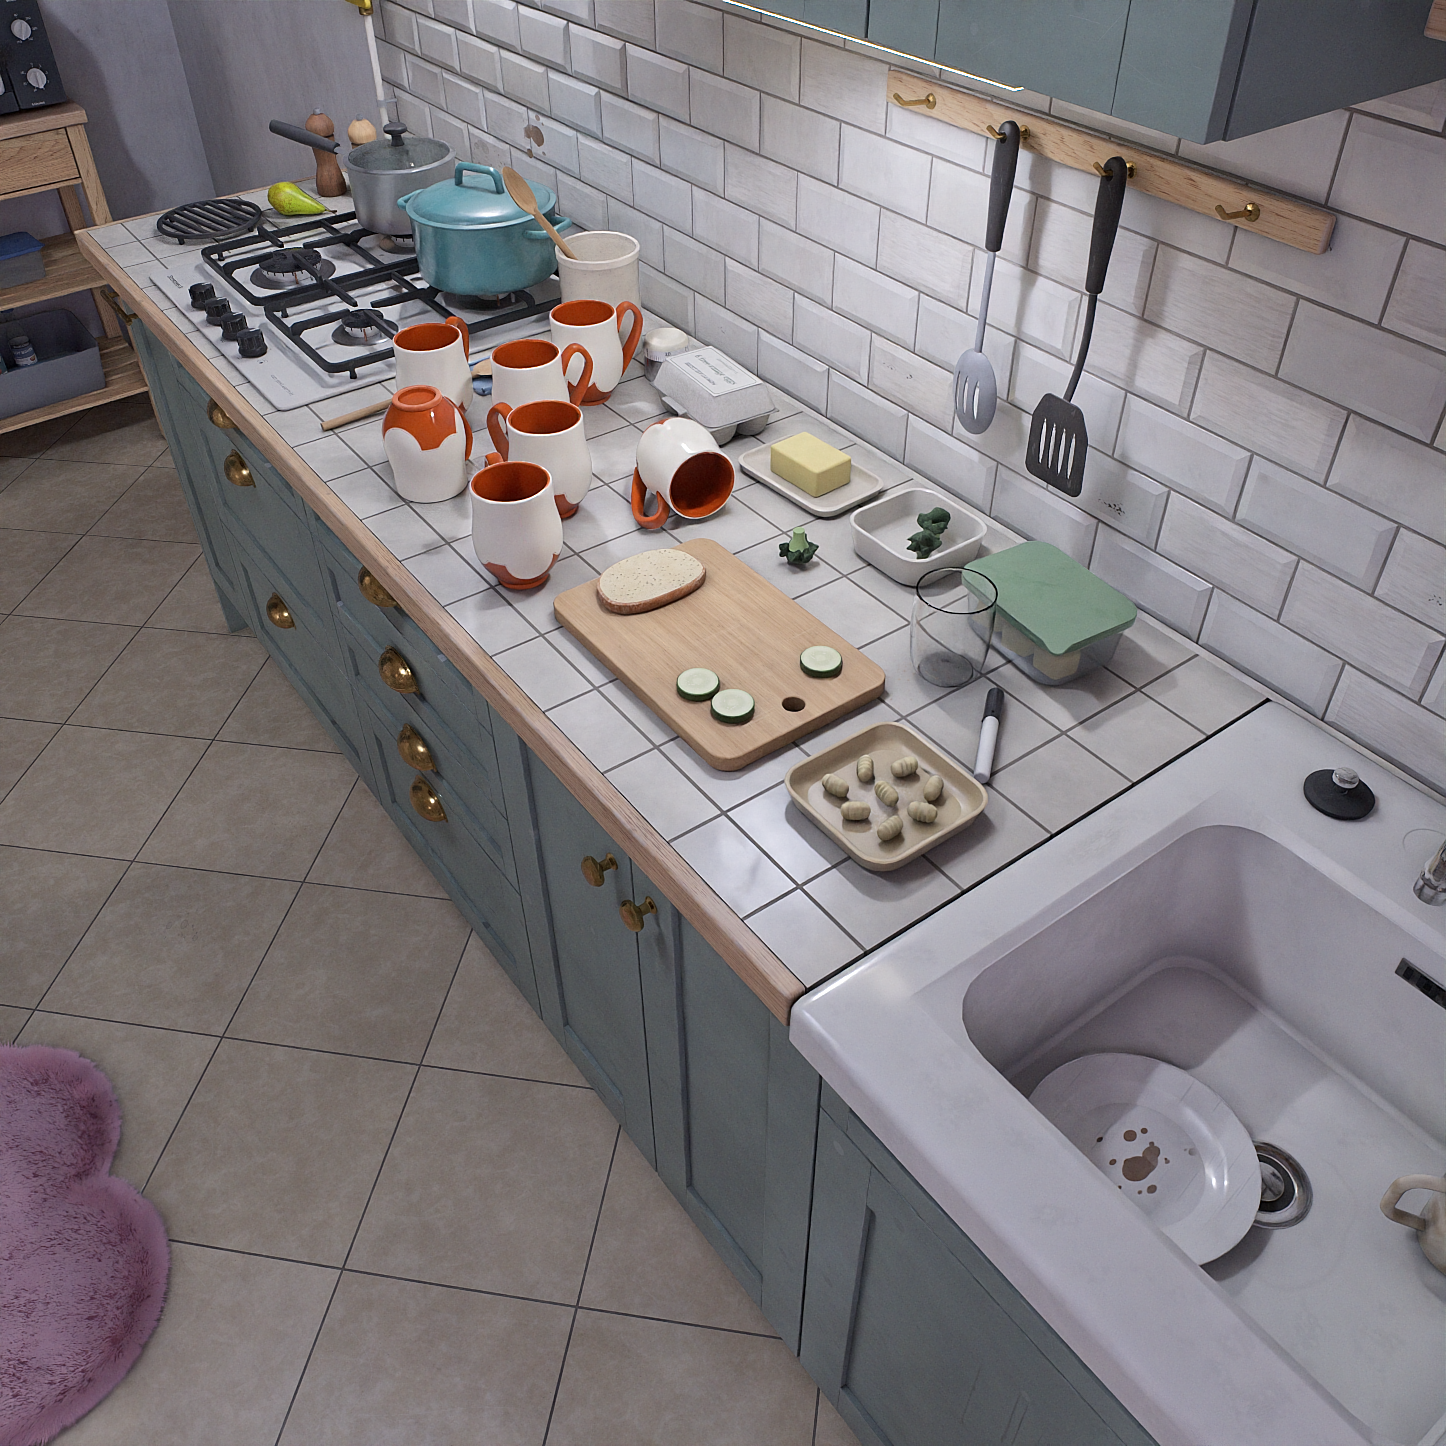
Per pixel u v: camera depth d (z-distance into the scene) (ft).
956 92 4.128
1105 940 3.714
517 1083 6.439
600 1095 5.780
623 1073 5.304
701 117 5.341
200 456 7.516
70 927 7.210
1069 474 4.456
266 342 6.094
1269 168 3.398
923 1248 3.502
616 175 6.059
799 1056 3.672
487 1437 5.180
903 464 5.200
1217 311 3.710
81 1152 6.059
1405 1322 3.188
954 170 4.325
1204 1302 2.638
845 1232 3.942
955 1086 3.035
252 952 7.072
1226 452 3.885
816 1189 3.997
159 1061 6.542
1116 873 3.556
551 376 5.104
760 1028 3.905
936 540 4.580
